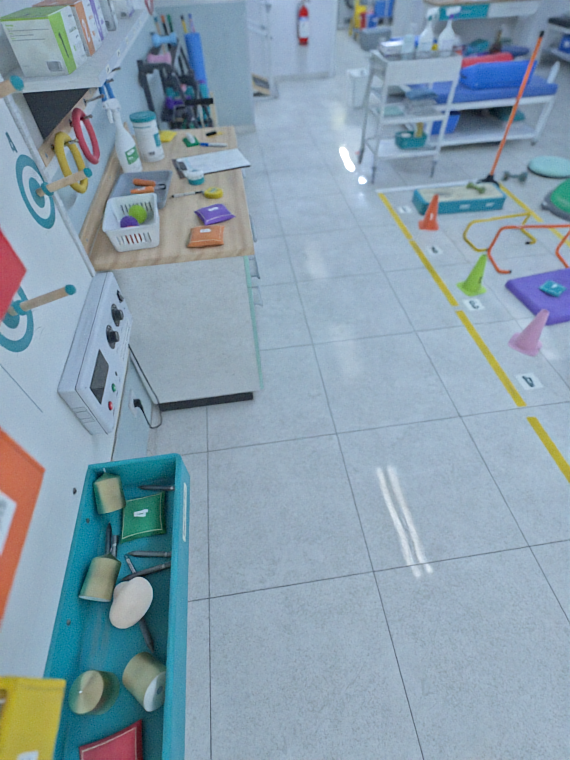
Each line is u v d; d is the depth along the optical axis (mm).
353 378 2003
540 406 1849
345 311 2349
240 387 1830
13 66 992
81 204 1313
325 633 1289
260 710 1169
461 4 5057
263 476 1664
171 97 2818
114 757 720
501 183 3385
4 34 969
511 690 1178
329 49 5613
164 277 1328
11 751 408
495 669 1212
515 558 1419
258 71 5693
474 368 2018
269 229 3012
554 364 2017
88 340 1023
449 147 3950
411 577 1390
